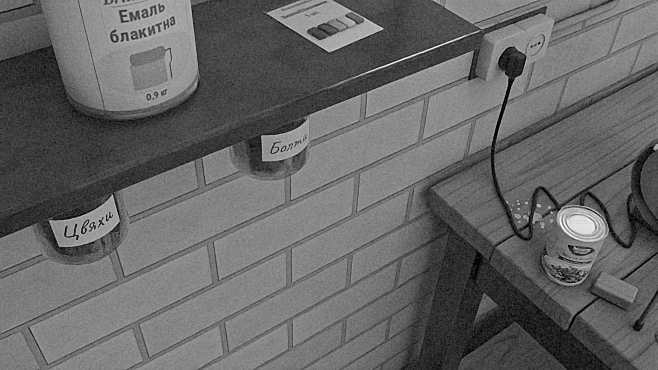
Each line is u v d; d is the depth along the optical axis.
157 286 0.871
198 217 0.839
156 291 0.876
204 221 0.851
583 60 1.227
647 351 0.880
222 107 0.507
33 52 0.561
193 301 0.938
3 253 0.686
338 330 1.275
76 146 0.466
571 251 0.916
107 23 0.434
